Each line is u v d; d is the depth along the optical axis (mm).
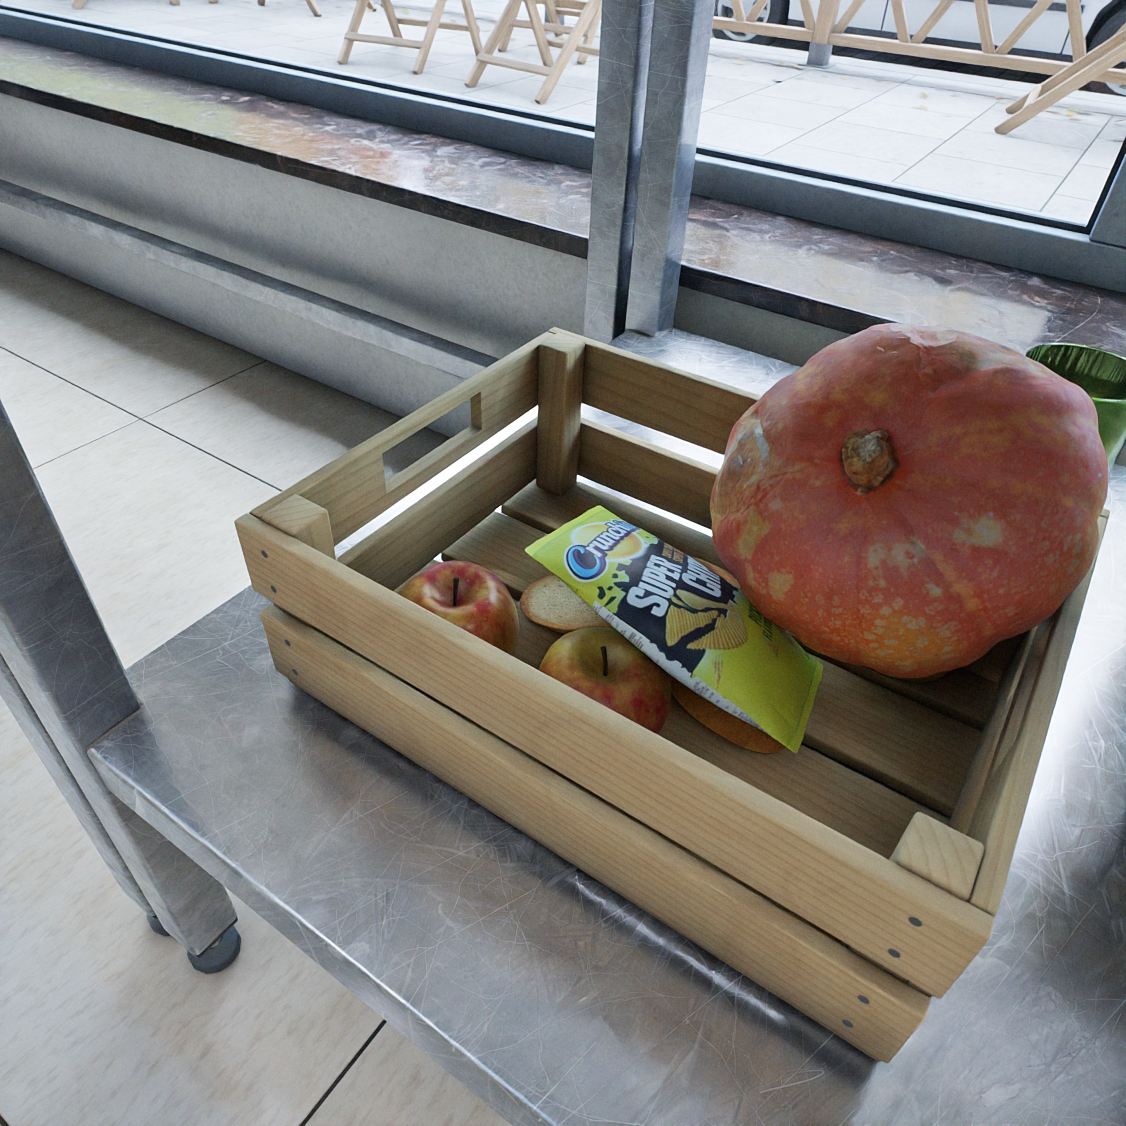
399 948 379
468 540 585
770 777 442
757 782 439
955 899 270
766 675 401
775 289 825
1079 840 433
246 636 524
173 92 1368
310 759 455
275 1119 582
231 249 1320
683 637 396
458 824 428
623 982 371
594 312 894
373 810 432
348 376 1322
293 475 1173
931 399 373
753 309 870
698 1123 330
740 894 336
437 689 380
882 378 390
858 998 319
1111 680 520
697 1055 349
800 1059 349
